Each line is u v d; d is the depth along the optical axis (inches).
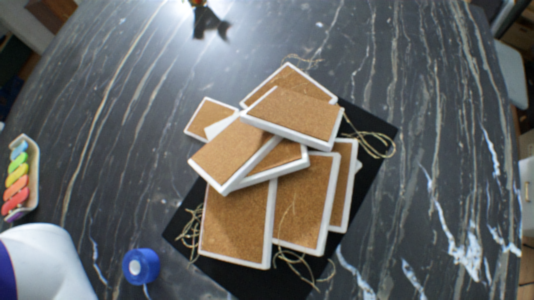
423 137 18.89
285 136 8.82
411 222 16.59
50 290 6.72
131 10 26.48
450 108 19.85
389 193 17.38
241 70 21.44
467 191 17.24
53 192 17.41
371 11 24.25
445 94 20.37
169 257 15.81
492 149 18.44
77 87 21.97
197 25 24.06
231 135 10.51
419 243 16.04
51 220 16.39
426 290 14.83
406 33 23.06
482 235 15.97
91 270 15.05
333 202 8.99
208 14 24.68
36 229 8.12
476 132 19.02
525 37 55.21
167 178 17.95
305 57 21.82
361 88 20.54
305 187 8.71
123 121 19.95
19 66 67.63
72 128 19.94
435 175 17.77
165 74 21.69
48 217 16.48
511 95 37.66
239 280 9.51
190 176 18.00
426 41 22.71
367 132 11.81
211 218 9.65
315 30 23.11
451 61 21.81
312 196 8.48
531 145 48.13
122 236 16.23
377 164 11.24
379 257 15.81
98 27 25.90
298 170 9.08
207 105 19.75
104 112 20.43
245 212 9.00
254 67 21.52
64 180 17.87
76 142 19.32
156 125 19.66
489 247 15.60
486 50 22.62
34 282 5.99
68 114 20.64
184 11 25.22
